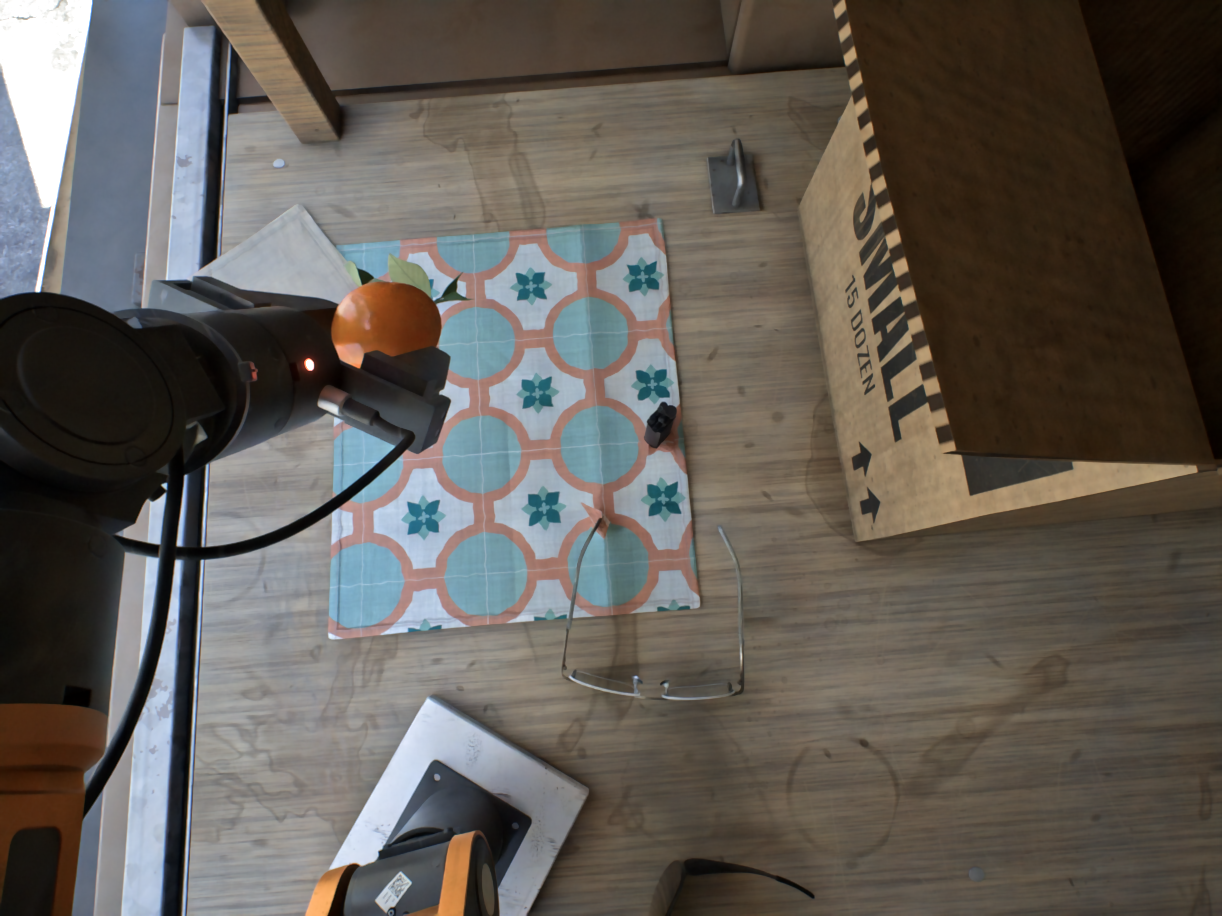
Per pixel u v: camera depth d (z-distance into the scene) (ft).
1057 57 0.785
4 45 4.312
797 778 1.699
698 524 1.841
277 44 1.743
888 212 0.534
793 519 1.840
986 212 0.612
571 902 1.646
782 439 1.888
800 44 2.083
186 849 1.685
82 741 0.509
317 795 1.708
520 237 2.029
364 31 2.254
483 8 2.266
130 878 1.673
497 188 2.074
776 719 1.729
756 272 1.999
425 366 1.177
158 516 1.869
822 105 2.119
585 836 1.677
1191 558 1.800
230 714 1.753
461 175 2.085
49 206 4.055
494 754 1.682
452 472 1.875
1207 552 1.803
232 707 1.757
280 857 1.678
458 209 2.060
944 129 0.610
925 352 0.503
